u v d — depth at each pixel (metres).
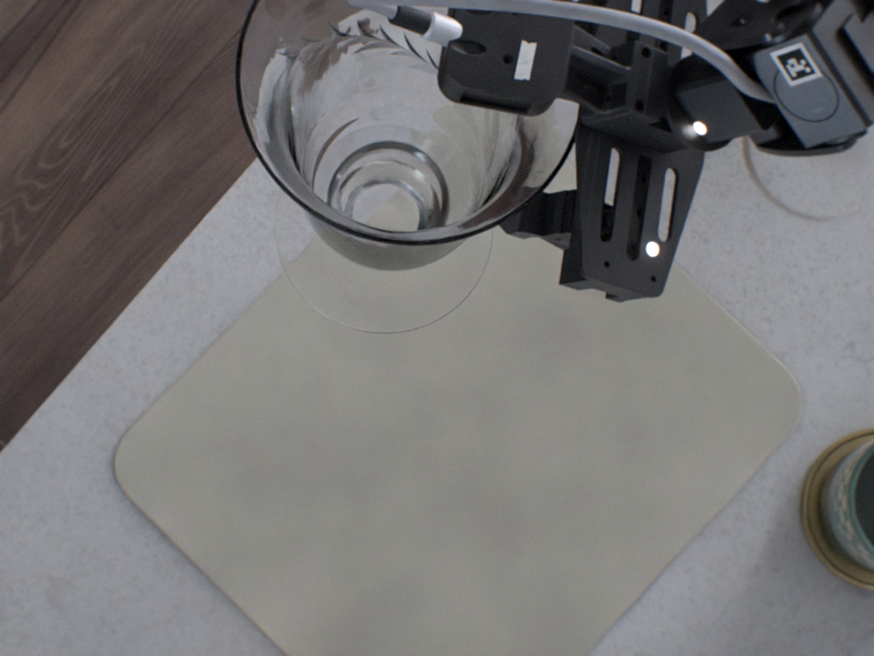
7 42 2.277
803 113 0.780
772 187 1.318
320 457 1.283
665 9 0.899
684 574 1.275
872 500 1.268
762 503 1.283
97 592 1.269
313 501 1.279
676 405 1.291
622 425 1.289
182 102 2.268
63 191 2.249
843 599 1.273
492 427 1.288
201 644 1.265
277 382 1.291
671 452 1.286
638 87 0.821
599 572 1.273
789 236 1.312
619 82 0.823
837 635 1.270
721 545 1.278
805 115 0.780
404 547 1.274
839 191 1.318
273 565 1.272
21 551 1.273
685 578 1.275
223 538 1.274
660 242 0.863
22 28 2.280
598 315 1.301
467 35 0.795
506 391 1.292
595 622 1.268
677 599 1.272
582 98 0.818
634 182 0.859
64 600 1.268
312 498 1.279
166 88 2.270
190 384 1.290
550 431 1.288
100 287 2.232
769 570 1.276
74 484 1.281
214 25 2.283
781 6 0.783
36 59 2.274
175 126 2.263
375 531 1.276
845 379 1.297
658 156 0.867
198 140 2.261
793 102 0.779
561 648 1.265
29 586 1.270
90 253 2.238
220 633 1.266
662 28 0.756
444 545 1.275
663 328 1.300
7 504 1.278
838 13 0.768
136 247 2.239
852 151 1.322
